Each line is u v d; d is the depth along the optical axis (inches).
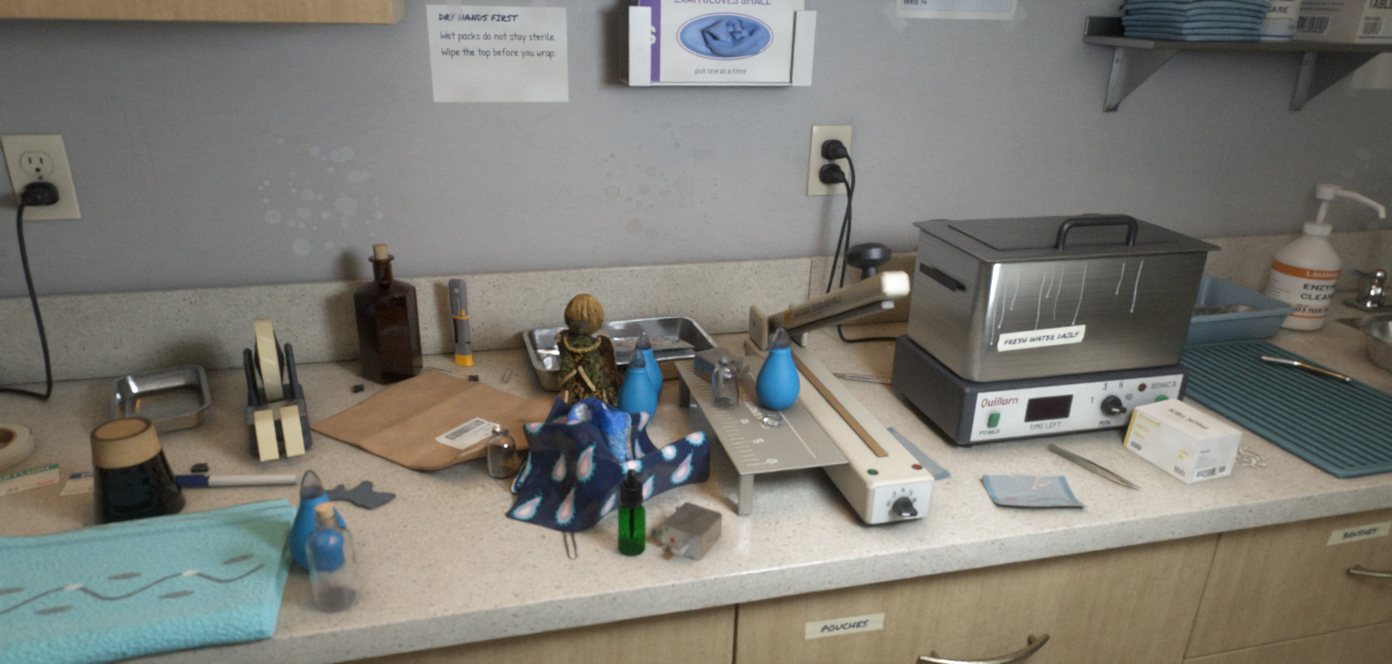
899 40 54.11
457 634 31.73
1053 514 38.45
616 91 50.95
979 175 58.97
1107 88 58.98
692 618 35.45
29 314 46.72
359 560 34.07
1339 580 45.20
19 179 44.87
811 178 55.83
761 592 34.59
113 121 45.11
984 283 40.54
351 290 50.53
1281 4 55.40
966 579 38.51
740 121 53.47
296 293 49.81
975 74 56.21
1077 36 57.03
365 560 34.07
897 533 36.76
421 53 47.60
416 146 49.29
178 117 45.79
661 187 53.74
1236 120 62.53
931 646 39.49
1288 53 61.56
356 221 49.96
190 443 42.29
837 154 53.95
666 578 33.53
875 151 56.43
